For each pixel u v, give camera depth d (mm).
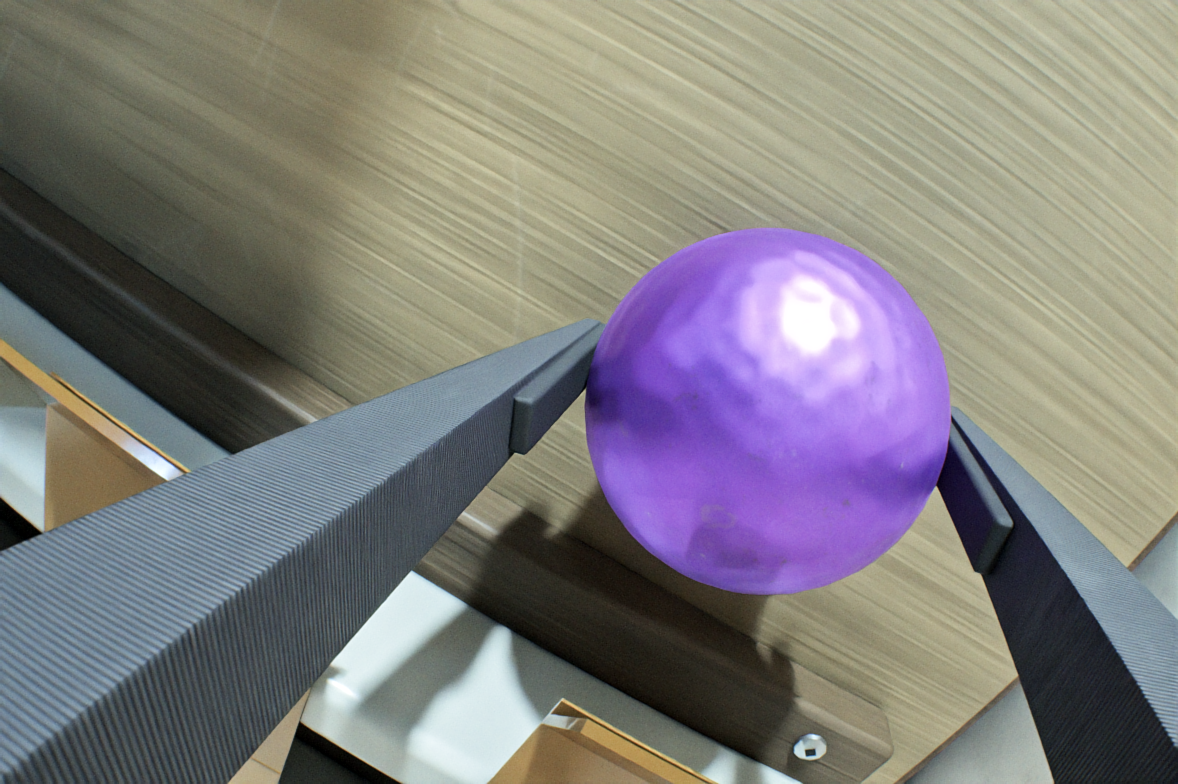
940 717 113
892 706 114
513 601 106
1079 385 89
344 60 93
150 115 101
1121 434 90
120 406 99
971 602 104
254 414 104
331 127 97
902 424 58
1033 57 75
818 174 87
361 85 94
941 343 91
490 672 96
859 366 57
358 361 110
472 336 104
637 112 88
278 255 106
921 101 80
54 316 106
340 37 92
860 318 59
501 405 59
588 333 85
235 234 106
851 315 59
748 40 82
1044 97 77
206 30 94
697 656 104
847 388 56
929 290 89
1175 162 75
